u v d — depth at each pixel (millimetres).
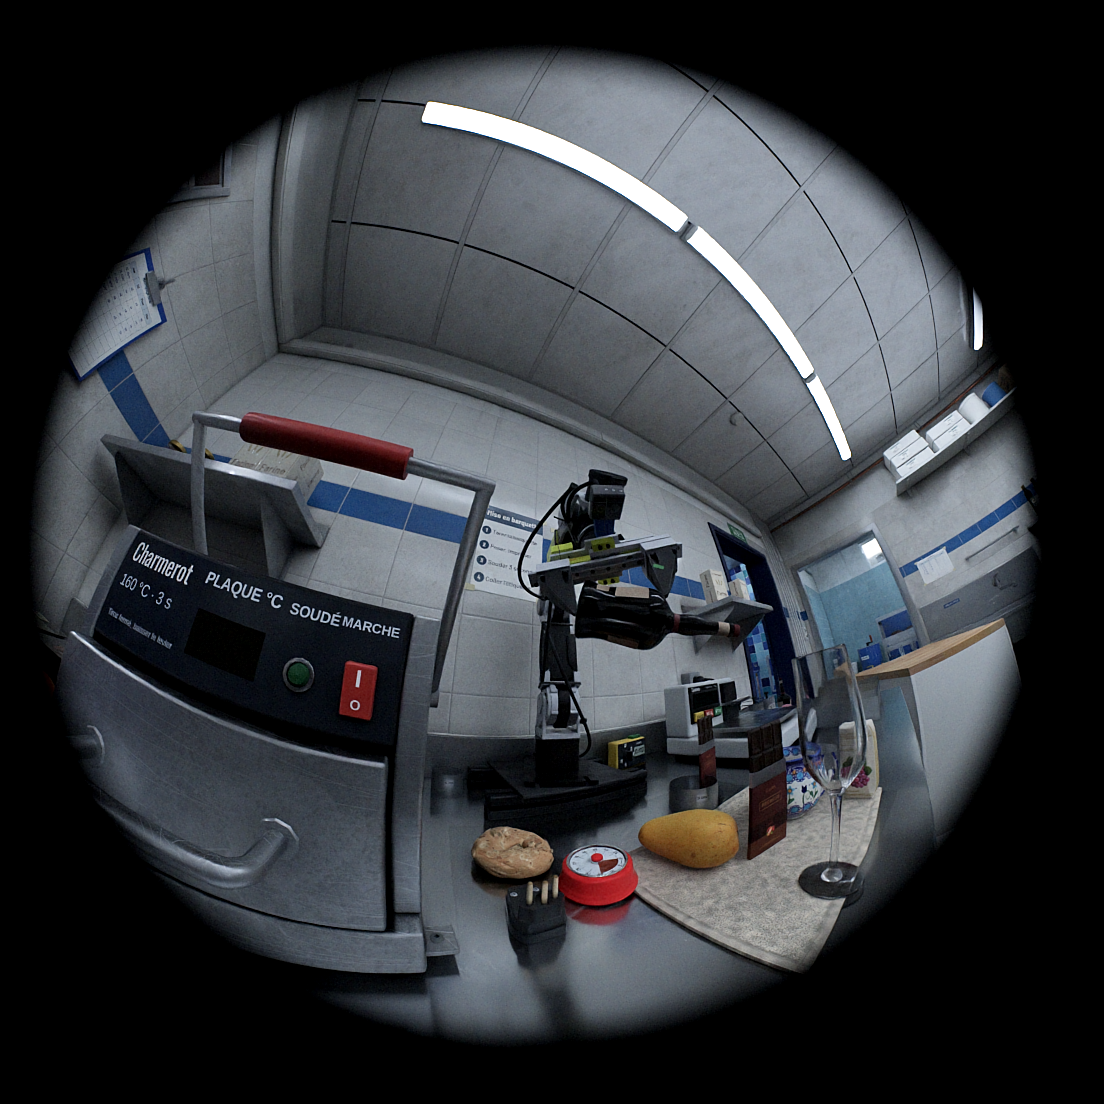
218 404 528
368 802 85
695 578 1180
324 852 59
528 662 660
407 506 722
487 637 648
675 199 483
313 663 122
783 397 1219
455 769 406
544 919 83
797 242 437
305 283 650
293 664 113
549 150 350
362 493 676
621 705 703
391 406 879
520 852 169
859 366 810
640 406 1503
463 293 954
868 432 1174
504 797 301
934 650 396
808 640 1733
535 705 610
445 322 1081
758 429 1485
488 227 678
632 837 215
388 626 154
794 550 2107
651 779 423
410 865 83
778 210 351
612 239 706
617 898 107
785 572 2052
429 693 147
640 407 1509
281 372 717
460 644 611
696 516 1513
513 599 731
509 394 1168
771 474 1832
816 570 2900
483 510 248
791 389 1152
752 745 177
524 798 296
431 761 440
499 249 773
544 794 308
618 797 354
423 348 1181
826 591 2680
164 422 331
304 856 52
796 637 1531
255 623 113
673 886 109
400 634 156
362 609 151
